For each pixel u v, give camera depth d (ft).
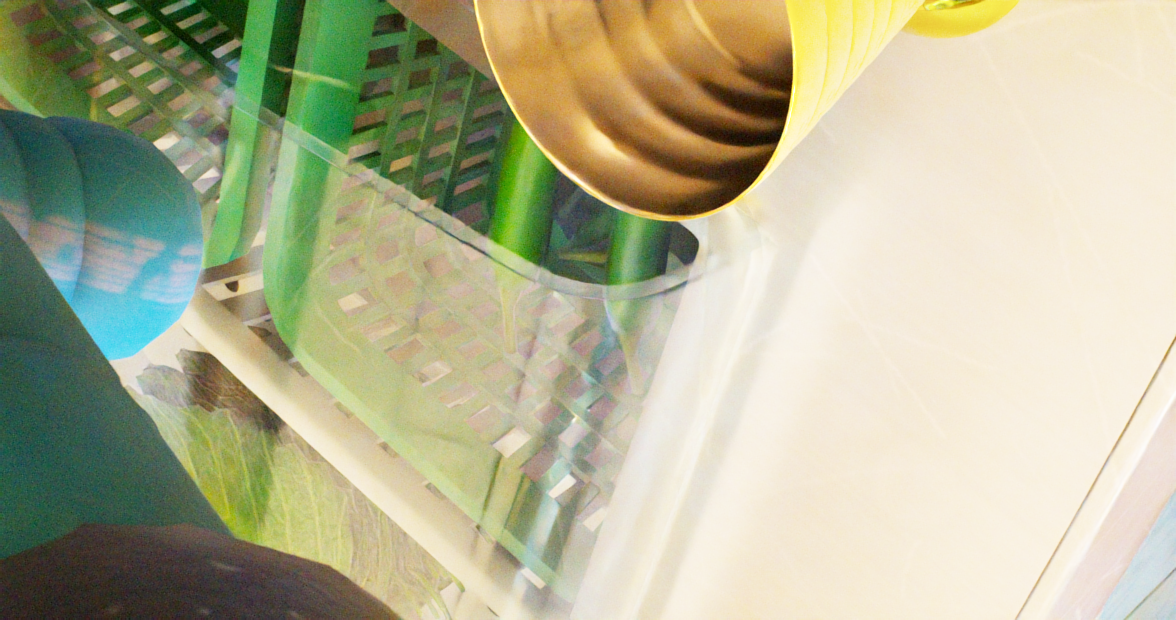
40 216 0.336
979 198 1.059
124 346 0.359
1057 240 1.035
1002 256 1.063
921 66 1.052
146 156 0.356
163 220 0.353
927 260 1.099
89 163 0.347
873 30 0.883
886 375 1.150
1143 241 0.999
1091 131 0.996
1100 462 1.069
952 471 1.143
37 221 0.336
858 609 1.237
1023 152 1.029
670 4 0.978
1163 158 0.973
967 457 1.132
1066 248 1.033
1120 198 0.999
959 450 1.134
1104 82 0.980
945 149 1.062
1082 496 1.086
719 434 1.263
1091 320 1.039
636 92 0.956
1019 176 1.036
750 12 0.996
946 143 1.060
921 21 1.011
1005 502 1.125
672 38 0.975
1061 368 1.064
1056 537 1.109
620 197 0.914
